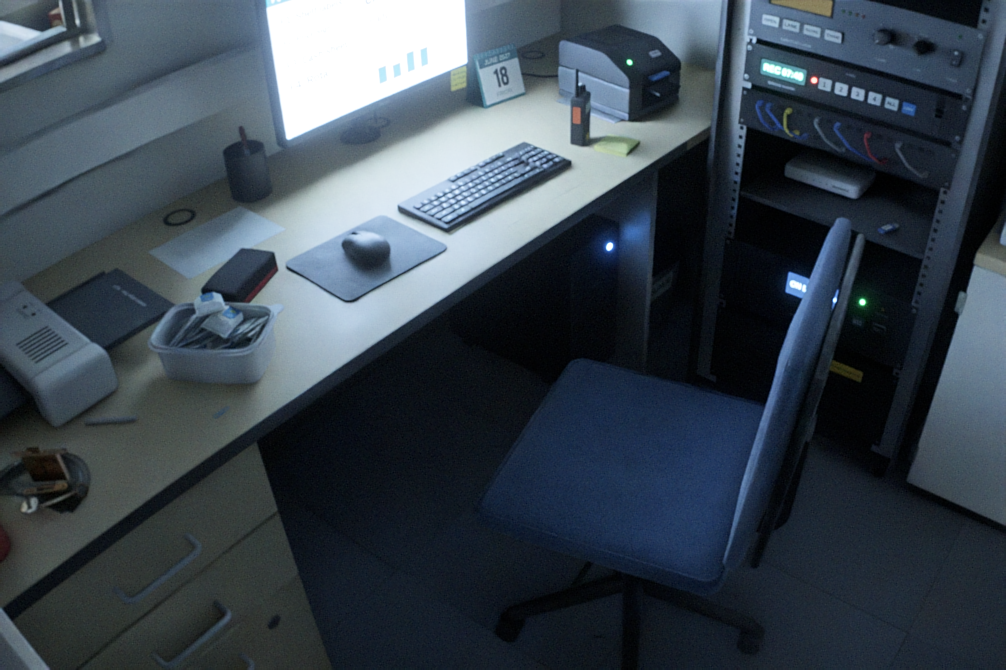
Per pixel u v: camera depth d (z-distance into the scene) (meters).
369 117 2.057
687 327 2.693
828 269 1.289
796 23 1.722
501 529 1.487
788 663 1.789
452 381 2.464
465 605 1.882
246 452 1.248
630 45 2.056
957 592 1.933
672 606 1.898
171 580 1.203
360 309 1.445
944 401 1.915
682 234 2.550
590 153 1.921
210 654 1.324
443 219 1.648
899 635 1.844
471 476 2.183
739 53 1.838
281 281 1.504
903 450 2.168
